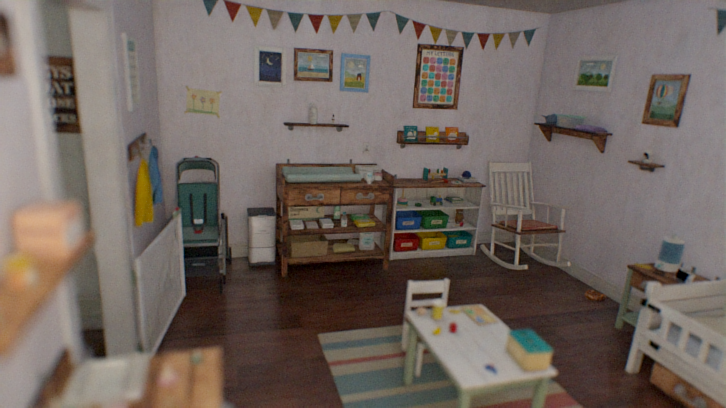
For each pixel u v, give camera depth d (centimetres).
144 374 148.3
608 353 328.4
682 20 347.0
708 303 310.2
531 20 479.7
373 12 429.9
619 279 408.9
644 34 378.3
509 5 448.7
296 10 410.6
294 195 401.1
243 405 255.7
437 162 494.9
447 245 496.0
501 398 273.7
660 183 368.0
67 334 153.4
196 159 394.1
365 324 347.5
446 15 451.8
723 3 318.5
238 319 343.7
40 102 133.4
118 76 245.7
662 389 284.8
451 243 492.0
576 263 458.0
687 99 344.9
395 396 269.9
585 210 445.2
